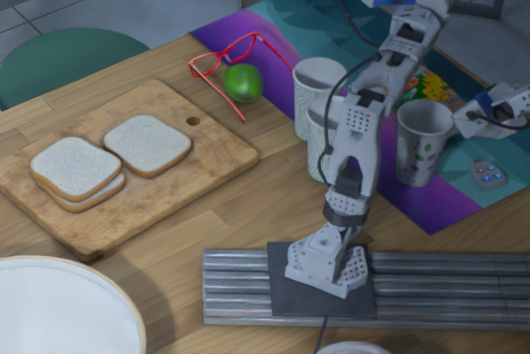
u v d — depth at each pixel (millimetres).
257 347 1975
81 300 1916
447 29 3944
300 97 2207
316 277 1970
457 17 3980
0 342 1945
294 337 1985
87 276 1898
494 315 1959
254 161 2222
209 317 1999
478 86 2339
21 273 1921
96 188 2146
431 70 2372
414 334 1980
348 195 1969
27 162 2228
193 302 2037
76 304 1923
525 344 1960
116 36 2901
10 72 2834
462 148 2237
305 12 2491
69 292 1920
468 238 2103
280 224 2138
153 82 2351
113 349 1891
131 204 2154
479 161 2204
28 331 1950
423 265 2027
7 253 2118
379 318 1976
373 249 2095
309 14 2488
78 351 1930
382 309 1973
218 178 2188
